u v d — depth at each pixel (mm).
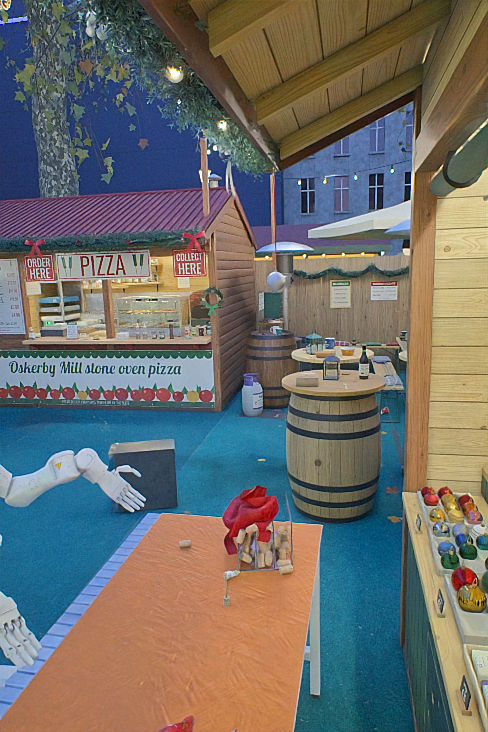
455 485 2265
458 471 2251
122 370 6632
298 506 3768
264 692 1267
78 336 6909
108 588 1703
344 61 1488
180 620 1536
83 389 6793
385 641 2486
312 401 3499
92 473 1814
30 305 8601
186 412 6537
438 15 1421
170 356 6468
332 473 3488
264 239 13045
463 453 2232
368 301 8499
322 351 4278
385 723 2045
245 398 6241
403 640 2422
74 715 1220
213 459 4910
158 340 6270
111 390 6717
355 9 1288
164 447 3884
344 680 2262
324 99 1848
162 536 2022
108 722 1198
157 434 5707
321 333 8750
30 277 6641
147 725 1187
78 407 6867
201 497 4107
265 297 8262
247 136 1617
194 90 1216
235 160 1925
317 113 1971
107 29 876
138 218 6203
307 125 2064
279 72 1452
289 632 1471
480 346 2135
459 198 2045
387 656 2391
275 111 1550
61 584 3025
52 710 1236
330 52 1474
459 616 1428
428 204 2043
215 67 1161
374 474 3608
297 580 1712
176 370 6488
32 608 2817
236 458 4916
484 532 1827
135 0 854
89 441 5547
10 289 6716
